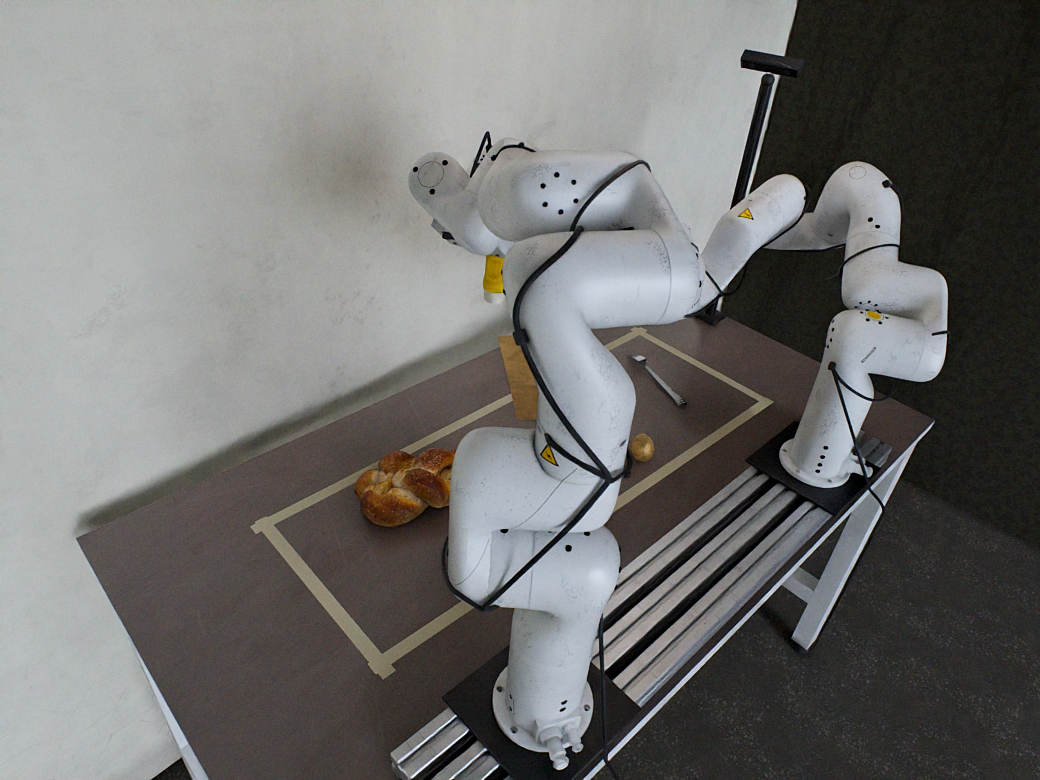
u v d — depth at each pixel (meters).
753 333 1.748
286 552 1.113
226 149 1.074
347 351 1.448
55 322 1.000
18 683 1.213
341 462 1.286
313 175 1.207
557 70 1.537
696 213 2.326
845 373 1.130
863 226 1.205
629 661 0.998
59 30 0.851
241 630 0.997
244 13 1.004
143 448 1.196
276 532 1.144
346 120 1.206
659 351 1.654
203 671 0.943
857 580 2.190
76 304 1.011
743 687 1.873
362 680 0.949
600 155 0.668
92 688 1.340
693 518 1.175
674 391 1.515
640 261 0.593
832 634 2.024
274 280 1.243
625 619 1.007
